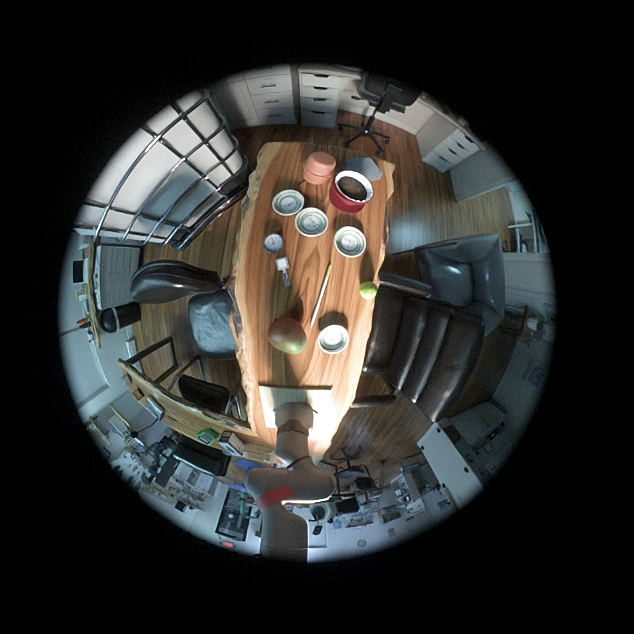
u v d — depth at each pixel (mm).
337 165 374
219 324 826
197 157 400
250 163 953
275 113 603
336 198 406
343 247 438
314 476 257
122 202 251
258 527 1355
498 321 546
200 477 1727
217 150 440
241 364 549
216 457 730
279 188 400
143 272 312
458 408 1715
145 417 1022
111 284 710
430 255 744
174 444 1417
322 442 649
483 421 1217
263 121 700
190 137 253
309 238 441
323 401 556
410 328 655
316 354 522
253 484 213
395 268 1188
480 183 502
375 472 2160
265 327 502
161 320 1299
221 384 1456
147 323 1311
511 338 1407
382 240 439
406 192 1006
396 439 1761
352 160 338
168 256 1142
